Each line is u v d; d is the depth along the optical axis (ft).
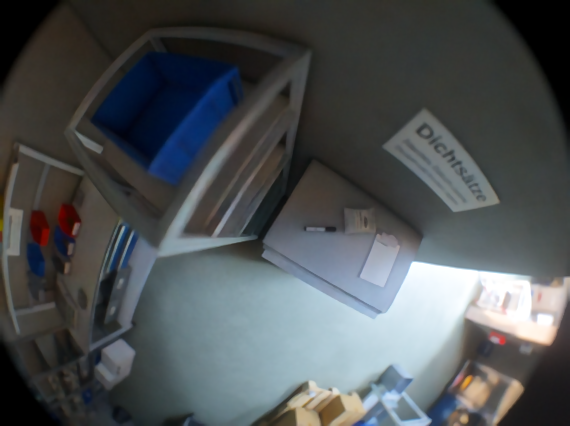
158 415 4.427
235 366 5.111
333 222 2.446
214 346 5.214
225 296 5.453
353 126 1.500
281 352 5.200
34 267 1.495
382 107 1.094
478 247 1.419
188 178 0.833
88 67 1.543
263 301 5.437
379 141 1.451
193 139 1.231
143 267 4.907
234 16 0.856
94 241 2.731
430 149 1.075
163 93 1.605
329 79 1.152
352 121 1.448
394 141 1.304
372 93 1.038
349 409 3.571
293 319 5.358
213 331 5.291
